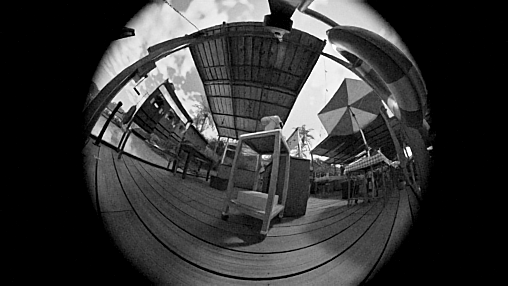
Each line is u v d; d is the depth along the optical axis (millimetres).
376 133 1811
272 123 1015
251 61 1572
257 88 2426
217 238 267
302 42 827
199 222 358
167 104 1049
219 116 3689
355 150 3854
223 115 3616
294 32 664
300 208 847
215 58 1433
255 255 187
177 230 170
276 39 904
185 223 266
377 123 1408
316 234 318
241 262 129
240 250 213
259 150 1150
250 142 974
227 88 2486
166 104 1022
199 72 1730
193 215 407
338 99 1190
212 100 2946
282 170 1061
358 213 323
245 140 870
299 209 841
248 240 319
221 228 392
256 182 1012
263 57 1426
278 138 652
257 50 1257
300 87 1935
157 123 859
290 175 1039
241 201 629
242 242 289
